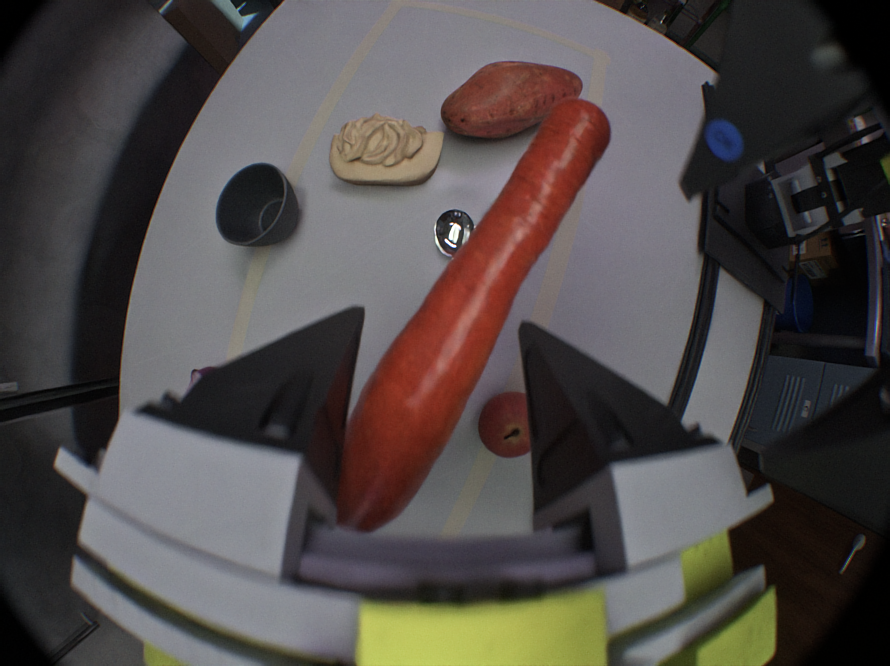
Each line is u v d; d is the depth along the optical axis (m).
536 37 0.321
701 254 0.318
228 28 0.994
